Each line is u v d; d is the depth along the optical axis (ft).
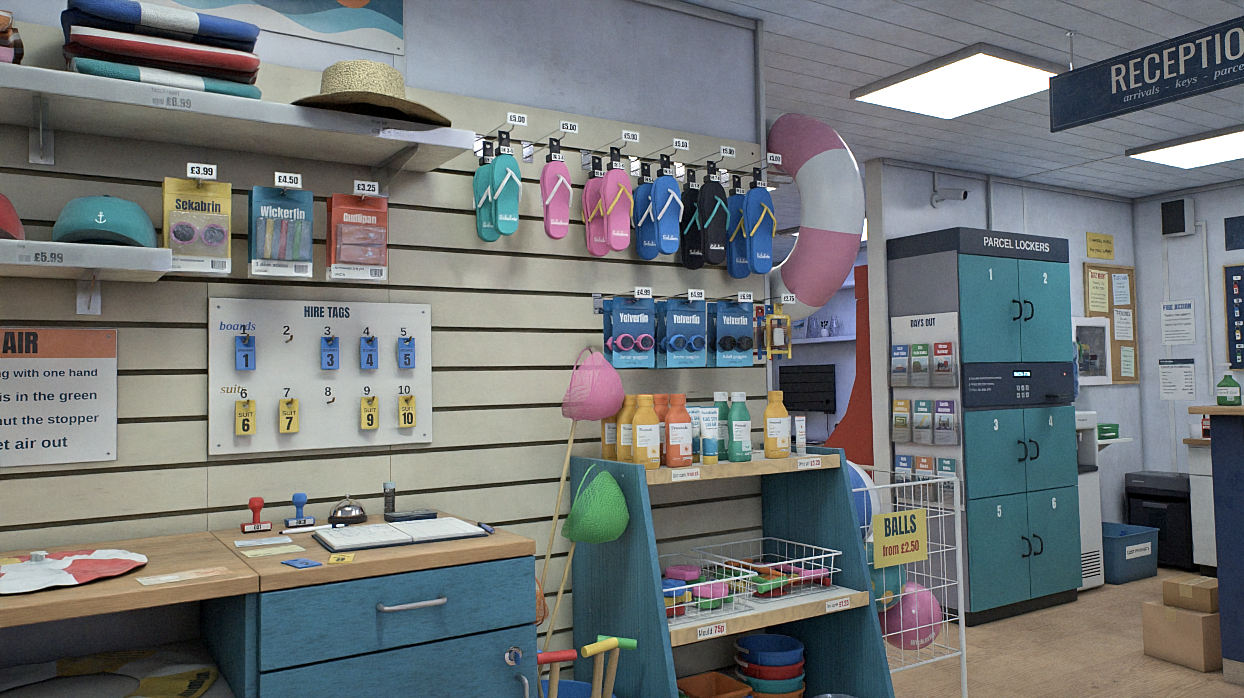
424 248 7.370
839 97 12.074
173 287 6.329
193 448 6.352
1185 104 12.778
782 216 20.921
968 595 14.033
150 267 5.375
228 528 6.451
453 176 7.489
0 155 5.831
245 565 5.063
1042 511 15.027
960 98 11.861
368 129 6.116
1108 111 9.570
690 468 7.297
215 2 6.600
